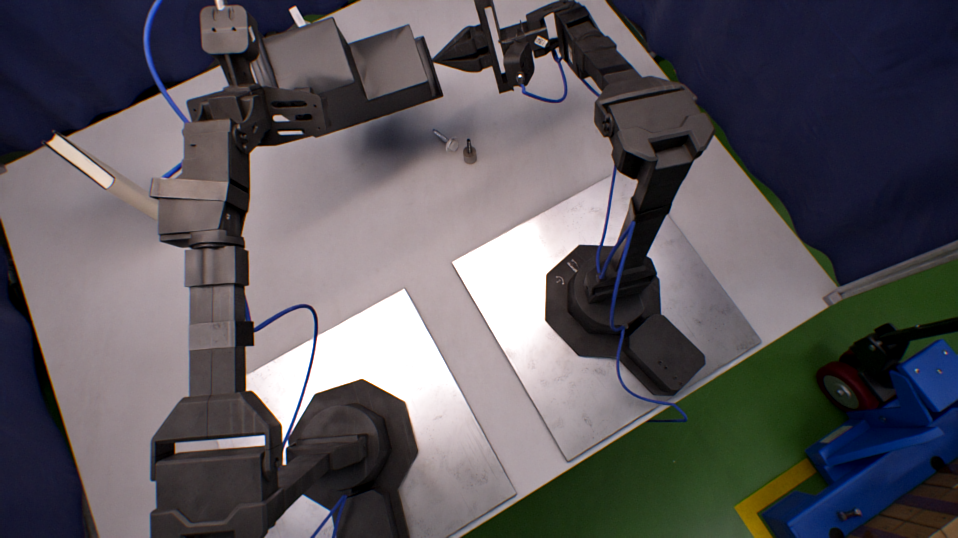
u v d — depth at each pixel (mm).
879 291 1839
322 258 965
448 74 1077
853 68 708
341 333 910
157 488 422
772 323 908
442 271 952
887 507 1498
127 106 1073
